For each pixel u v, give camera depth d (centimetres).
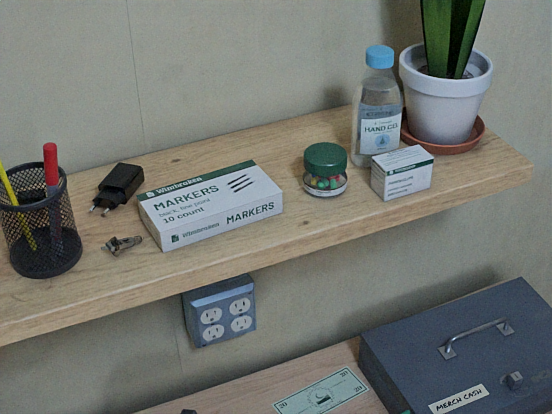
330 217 82.8
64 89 84.4
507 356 116.0
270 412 118.7
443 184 87.6
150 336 113.3
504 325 120.3
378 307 133.6
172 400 120.9
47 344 105.2
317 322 128.5
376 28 98.6
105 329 108.5
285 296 121.1
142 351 114.4
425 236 127.9
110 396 117.2
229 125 97.5
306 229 81.1
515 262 145.4
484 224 133.6
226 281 109.5
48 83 83.0
